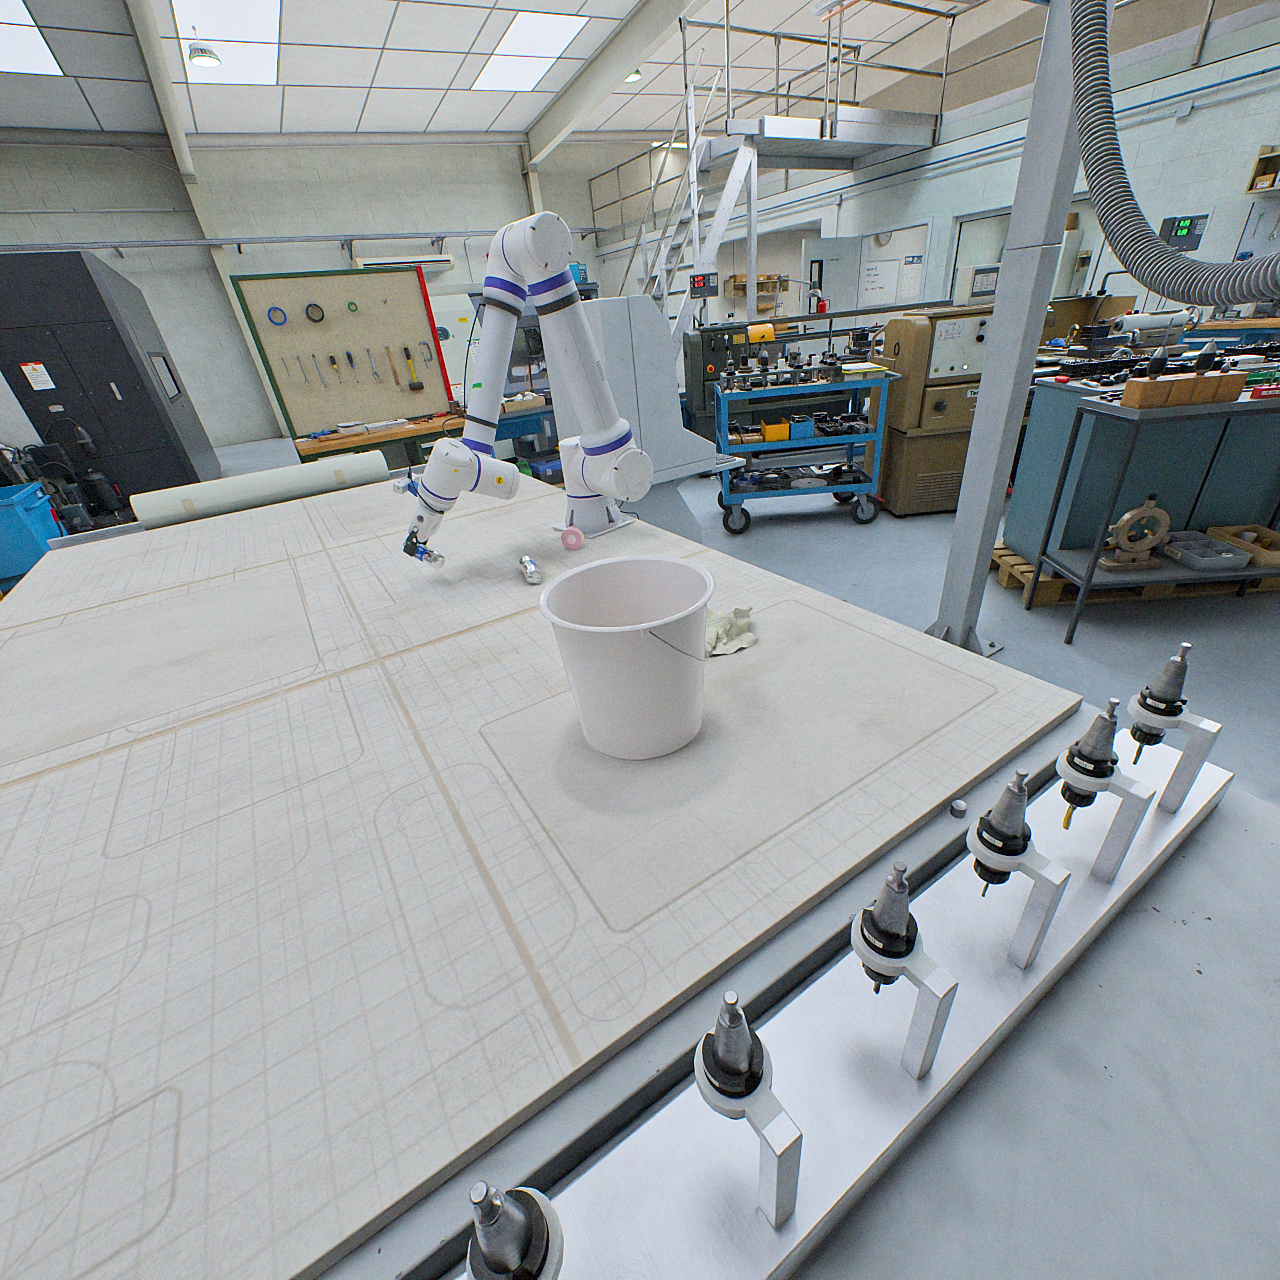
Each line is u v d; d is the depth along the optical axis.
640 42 8.217
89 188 8.958
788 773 0.891
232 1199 0.503
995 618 2.808
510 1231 0.334
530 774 0.944
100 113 8.100
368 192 10.758
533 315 6.641
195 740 1.118
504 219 12.097
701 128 5.513
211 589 1.846
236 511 2.814
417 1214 0.502
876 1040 0.572
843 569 3.471
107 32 6.553
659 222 11.290
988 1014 0.583
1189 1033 0.600
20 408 4.880
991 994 0.599
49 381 4.910
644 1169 0.503
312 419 4.354
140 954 0.721
